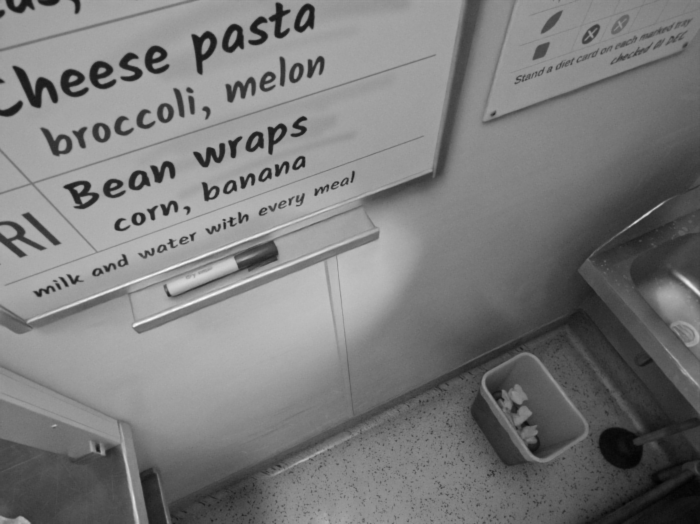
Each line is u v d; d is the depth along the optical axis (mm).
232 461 1273
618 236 898
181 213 422
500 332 1424
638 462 1487
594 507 1453
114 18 272
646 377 1476
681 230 967
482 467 1523
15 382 517
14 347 491
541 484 1492
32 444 593
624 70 558
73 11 261
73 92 296
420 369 1360
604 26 476
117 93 309
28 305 432
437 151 510
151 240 433
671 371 840
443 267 819
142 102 321
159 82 315
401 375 1319
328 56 356
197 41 304
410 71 404
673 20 519
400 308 890
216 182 410
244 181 424
